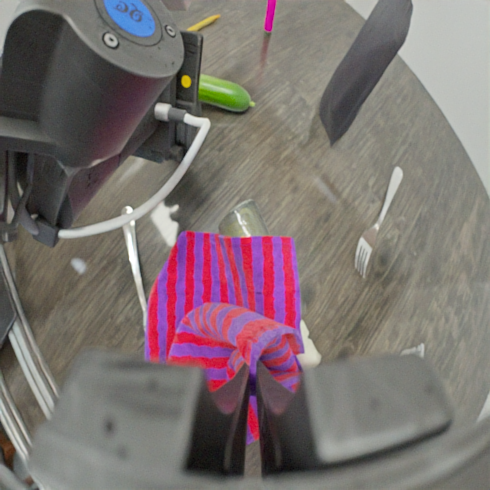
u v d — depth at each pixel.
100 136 0.074
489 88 0.275
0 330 0.218
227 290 0.296
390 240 0.342
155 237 0.305
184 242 0.297
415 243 0.348
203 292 0.296
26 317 0.261
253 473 0.271
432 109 0.409
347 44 0.402
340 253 0.329
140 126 0.143
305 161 0.344
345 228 0.336
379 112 0.380
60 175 0.079
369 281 0.328
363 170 0.355
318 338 0.309
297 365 0.277
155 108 0.155
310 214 0.332
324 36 0.397
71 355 0.266
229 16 0.380
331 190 0.342
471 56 0.274
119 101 0.065
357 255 0.316
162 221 0.309
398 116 0.386
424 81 0.410
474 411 0.317
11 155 0.074
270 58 0.370
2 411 0.201
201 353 0.262
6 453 0.419
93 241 0.294
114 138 0.081
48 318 0.268
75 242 0.290
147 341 0.246
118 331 0.281
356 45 0.243
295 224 0.328
